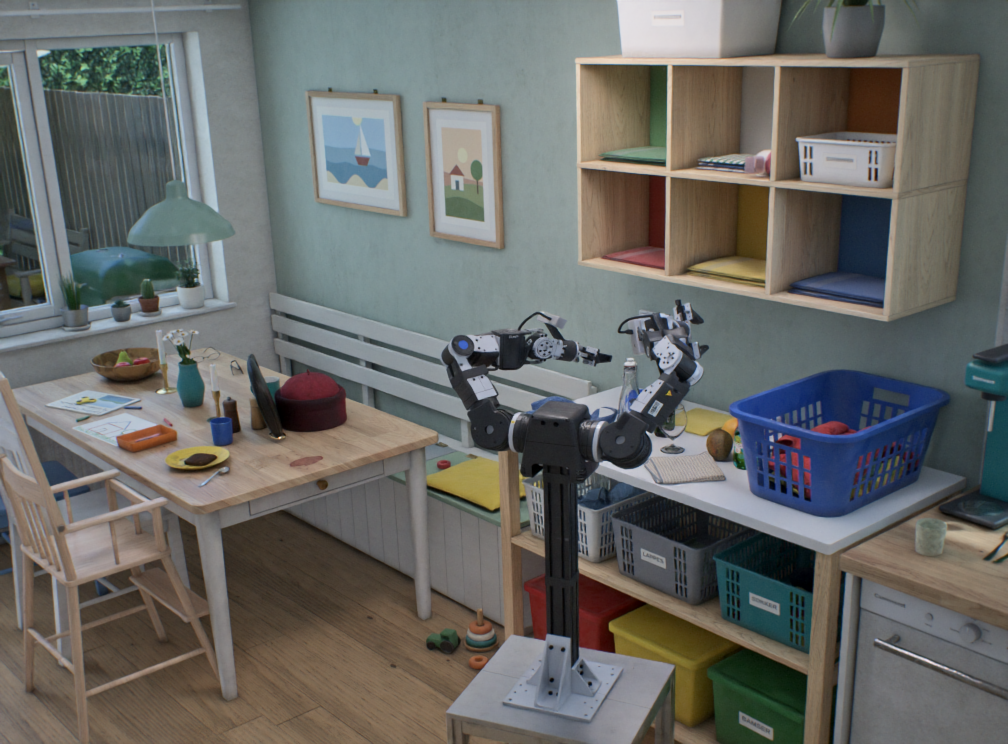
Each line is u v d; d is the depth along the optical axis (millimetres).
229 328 5451
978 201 2883
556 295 4111
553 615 2873
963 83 2771
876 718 2786
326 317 5174
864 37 2778
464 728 2869
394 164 4604
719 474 3118
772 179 2959
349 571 4640
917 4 2875
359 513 4717
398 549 4563
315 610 4346
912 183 2736
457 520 4211
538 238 4107
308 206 5171
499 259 4292
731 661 3274
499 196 4181
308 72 4912
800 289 3054
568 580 2810
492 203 4225
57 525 3358
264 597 4458
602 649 3605
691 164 3246
